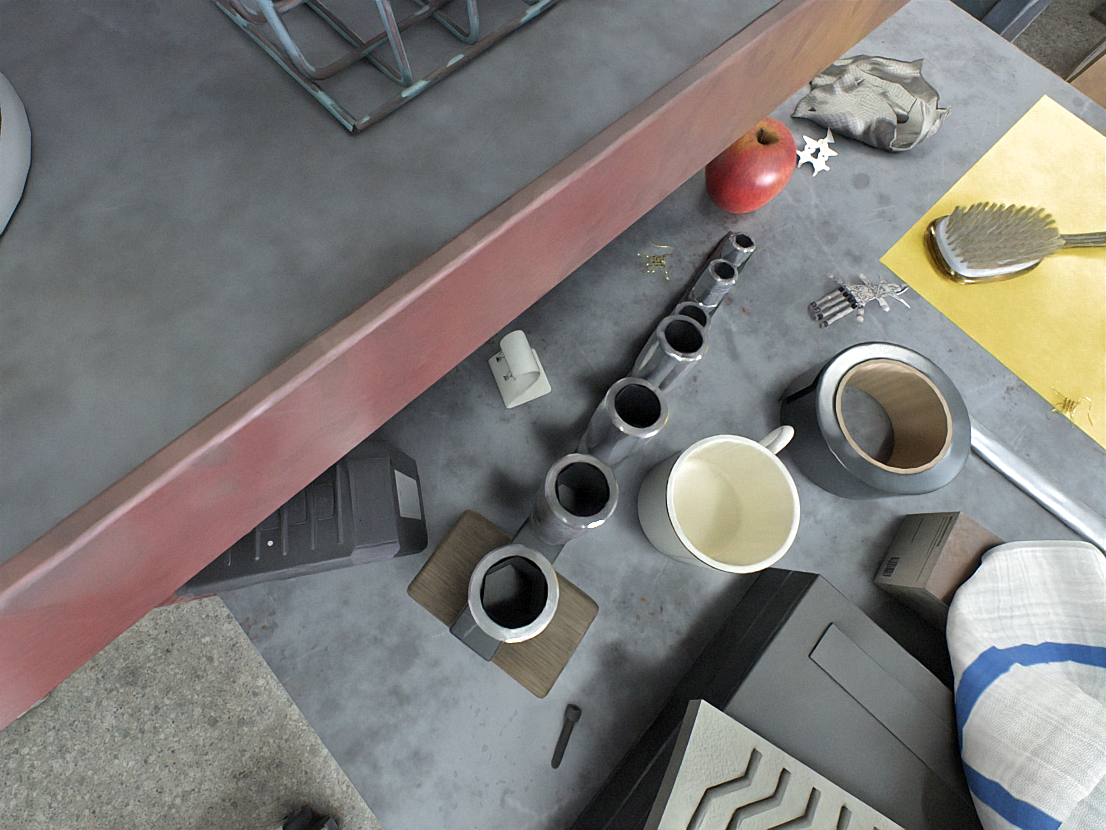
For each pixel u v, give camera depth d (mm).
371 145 81
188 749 953
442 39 88
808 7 80
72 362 68
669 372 260
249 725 969
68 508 62
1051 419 380
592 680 310
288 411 60
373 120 80
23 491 63
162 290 72
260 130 81
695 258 404
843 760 248
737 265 379
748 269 404
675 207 417
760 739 219
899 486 309
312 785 947
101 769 936
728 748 215
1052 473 367
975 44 494
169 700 974
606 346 377
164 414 66
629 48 90
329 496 227
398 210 78
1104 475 369
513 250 70
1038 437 375
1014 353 394
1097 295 415
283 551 218
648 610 324
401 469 276
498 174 81
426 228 77
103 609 64
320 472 81
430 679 305
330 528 224
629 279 395
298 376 57
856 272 408
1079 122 471
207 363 69
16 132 75
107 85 82
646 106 71
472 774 292
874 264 412
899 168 443
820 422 318
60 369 67
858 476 309
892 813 242
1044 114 471
